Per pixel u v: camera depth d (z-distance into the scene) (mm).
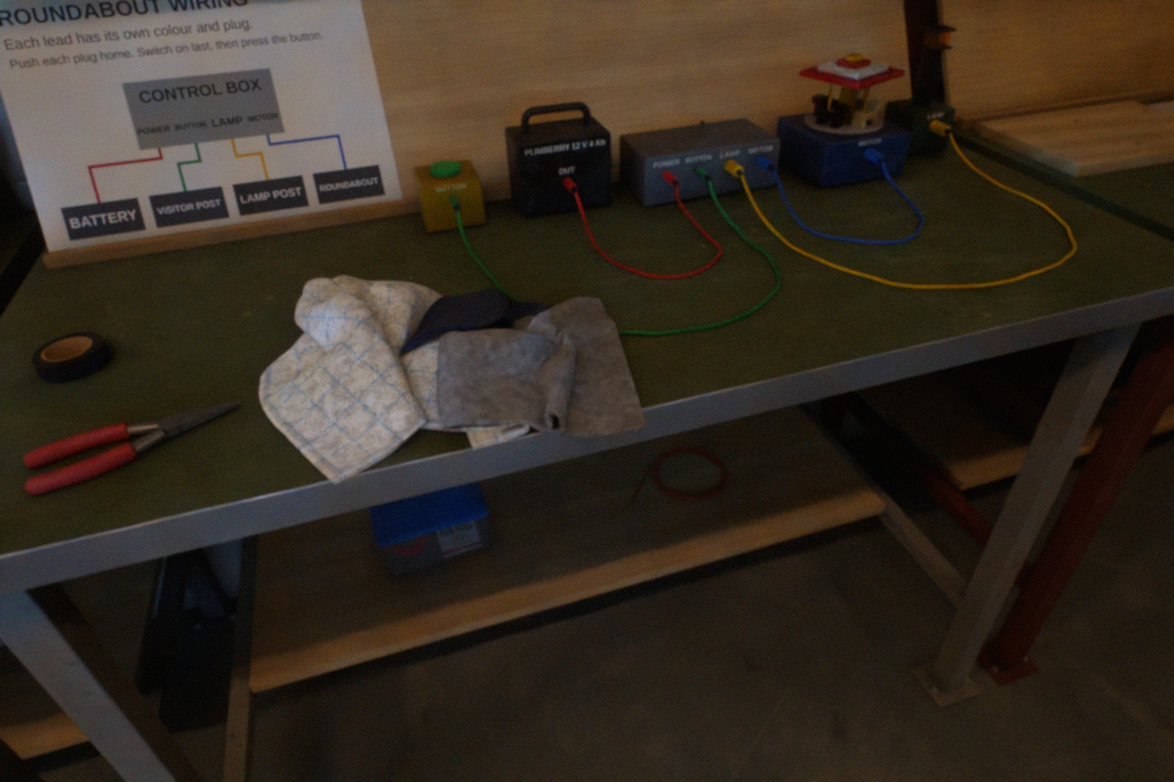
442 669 1387
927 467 1468
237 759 1040
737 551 1301
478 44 975
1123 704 1292
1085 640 1395
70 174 875
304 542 1333
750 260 830
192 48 890
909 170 1031
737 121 1016
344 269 843
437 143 978
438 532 1336
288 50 917
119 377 683
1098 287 760
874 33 1120
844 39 1109
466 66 975
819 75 956
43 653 635
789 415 1579
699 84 1060
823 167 966
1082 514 1105
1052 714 1282
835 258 828
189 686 1375
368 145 955
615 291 783
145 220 901
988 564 1135
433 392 631
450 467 592
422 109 967
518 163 893
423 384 635
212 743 1286
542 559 1285
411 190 977
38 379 685
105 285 829
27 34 846
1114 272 784
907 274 794
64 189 875
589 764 1237
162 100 889
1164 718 1270
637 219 928
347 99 942
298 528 1361
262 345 720
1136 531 1603
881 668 1361
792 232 884
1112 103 1191
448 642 1433
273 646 1162
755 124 1003
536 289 792
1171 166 1013
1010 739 1249
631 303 762
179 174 904
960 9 1153
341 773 1237
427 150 975
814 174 988
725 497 1391
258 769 1247
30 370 697
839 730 1270
